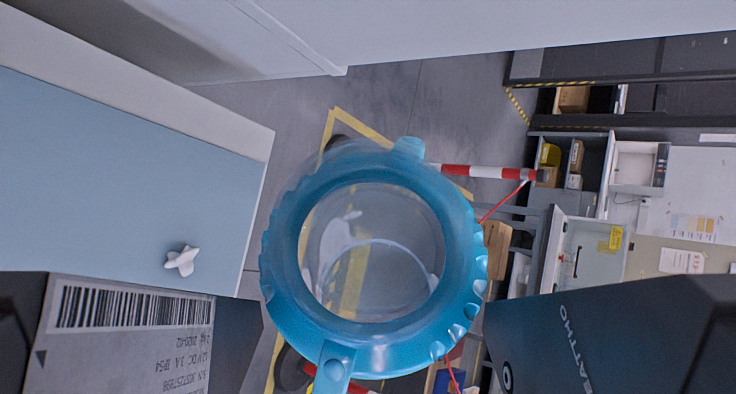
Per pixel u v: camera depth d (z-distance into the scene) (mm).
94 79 443
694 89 4278
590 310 65
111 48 677
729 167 4012
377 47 486
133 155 482
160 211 516
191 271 550
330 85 1904
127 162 478
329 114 1921
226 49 584
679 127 3816
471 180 3412
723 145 4021
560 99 4565
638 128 4043
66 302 51
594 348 64
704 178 4099
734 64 2849
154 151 501
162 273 528
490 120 3598
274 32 503
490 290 4158
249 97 1554
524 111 4365
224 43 565
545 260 2271
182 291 81
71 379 52
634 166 4387
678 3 318
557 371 78
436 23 412
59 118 420
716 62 2906
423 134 2666
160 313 73
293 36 504
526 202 4857
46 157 415
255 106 1581
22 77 392
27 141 401
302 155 1813
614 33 370
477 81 3267
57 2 547
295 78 1727
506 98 3863
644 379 52
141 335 67
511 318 105
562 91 4566
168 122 514
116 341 61
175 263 523
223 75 693
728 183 3993
